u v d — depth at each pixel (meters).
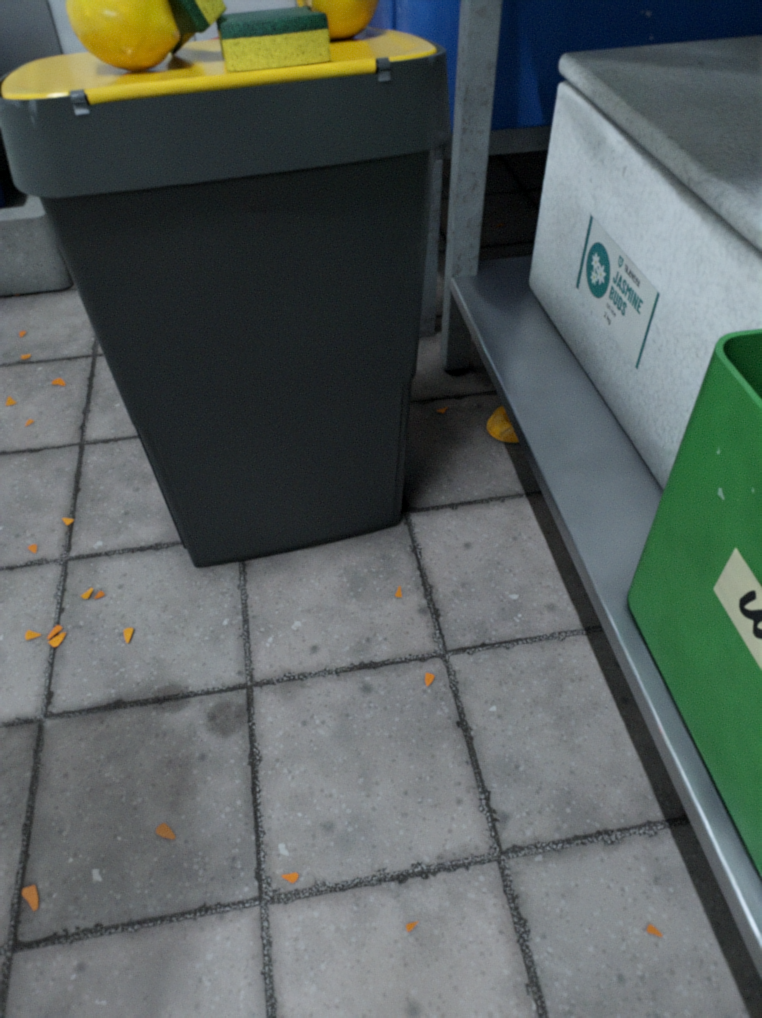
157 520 0.889
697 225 0.569
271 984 0.565
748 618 0.422
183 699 0.728
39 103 0.453
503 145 0.943
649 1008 0.551
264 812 0.653
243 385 0.658
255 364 0.645
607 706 0.717
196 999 0.559
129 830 0.644
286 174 0.531
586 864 0.620
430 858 0.625
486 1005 0.554
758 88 0.667
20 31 1.359
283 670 0.748
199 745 0.696
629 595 0.585
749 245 0.523
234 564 0.842
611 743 0.691
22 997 0.562
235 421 0.686
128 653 0.765
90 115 0.463
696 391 0.606
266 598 0.809
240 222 0.548
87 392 1.058
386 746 0.692
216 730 0.706
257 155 0.504
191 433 0.685
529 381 0.803
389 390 0.711
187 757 0.688
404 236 0.595
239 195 0.533
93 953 0.581
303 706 0.721
